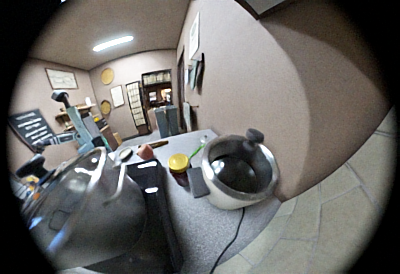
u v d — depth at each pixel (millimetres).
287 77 77
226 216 144
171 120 1619
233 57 188
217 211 160
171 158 200
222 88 338
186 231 109
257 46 88
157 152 361
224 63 246
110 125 1374
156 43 687
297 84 63
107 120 1240
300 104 75
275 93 129
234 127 350
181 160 195
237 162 105
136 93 1389
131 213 59
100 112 972
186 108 819
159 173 217
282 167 150
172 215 143
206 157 141
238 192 83
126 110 1508
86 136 255
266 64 106
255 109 217
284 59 56
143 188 147
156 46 789
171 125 1687
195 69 424
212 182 102
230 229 110
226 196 89
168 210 154
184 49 639
